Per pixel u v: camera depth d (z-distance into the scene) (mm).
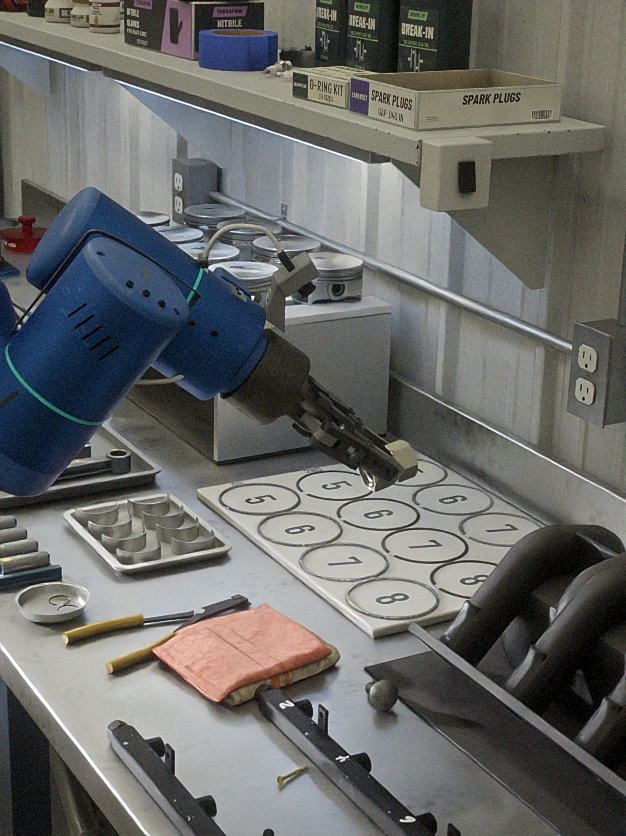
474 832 1409
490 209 1951
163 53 2455
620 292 1878
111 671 1662
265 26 2633
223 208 2638
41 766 1920
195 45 2368
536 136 1832
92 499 2112
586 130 1865
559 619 1541
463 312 2239
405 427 2343
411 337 2370
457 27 1991
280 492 2121
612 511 1942
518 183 1960
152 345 1250
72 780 2585
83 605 1779
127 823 1432
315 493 2120
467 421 2195
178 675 1665
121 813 1443
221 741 1543
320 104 1986
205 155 2740
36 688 1631
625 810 1440
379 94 1859
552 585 1638
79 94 3405
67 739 1553
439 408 2254
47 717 1601
